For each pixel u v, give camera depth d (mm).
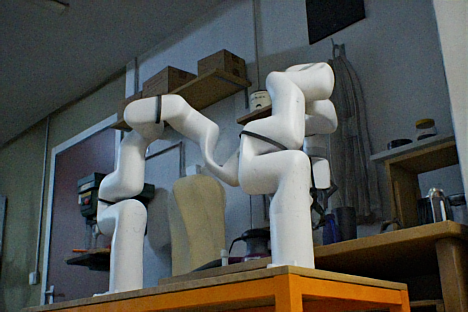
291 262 1283
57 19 3352
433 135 2053
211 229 2539
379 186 2271
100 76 4020
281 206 1337
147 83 3254
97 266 2987
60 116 4425
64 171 4194
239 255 2742
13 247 4535
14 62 3798
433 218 1618
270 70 2856
